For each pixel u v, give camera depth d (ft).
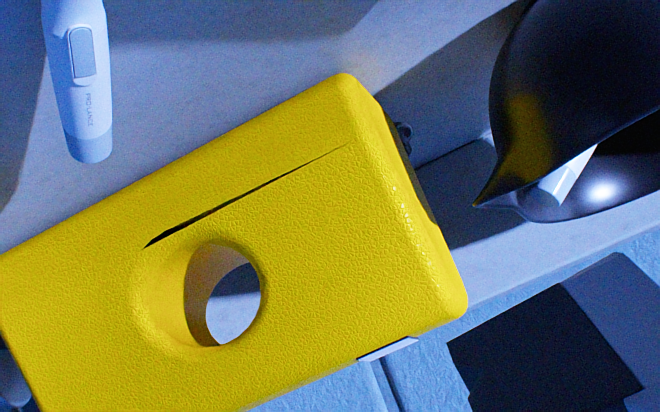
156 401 1.153
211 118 1.104
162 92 0.998
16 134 0.966
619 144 1.307
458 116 1.422
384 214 1.050
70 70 0.761
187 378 1.139
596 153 1.304
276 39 0.982
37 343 1.178
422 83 1.245
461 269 1.508
